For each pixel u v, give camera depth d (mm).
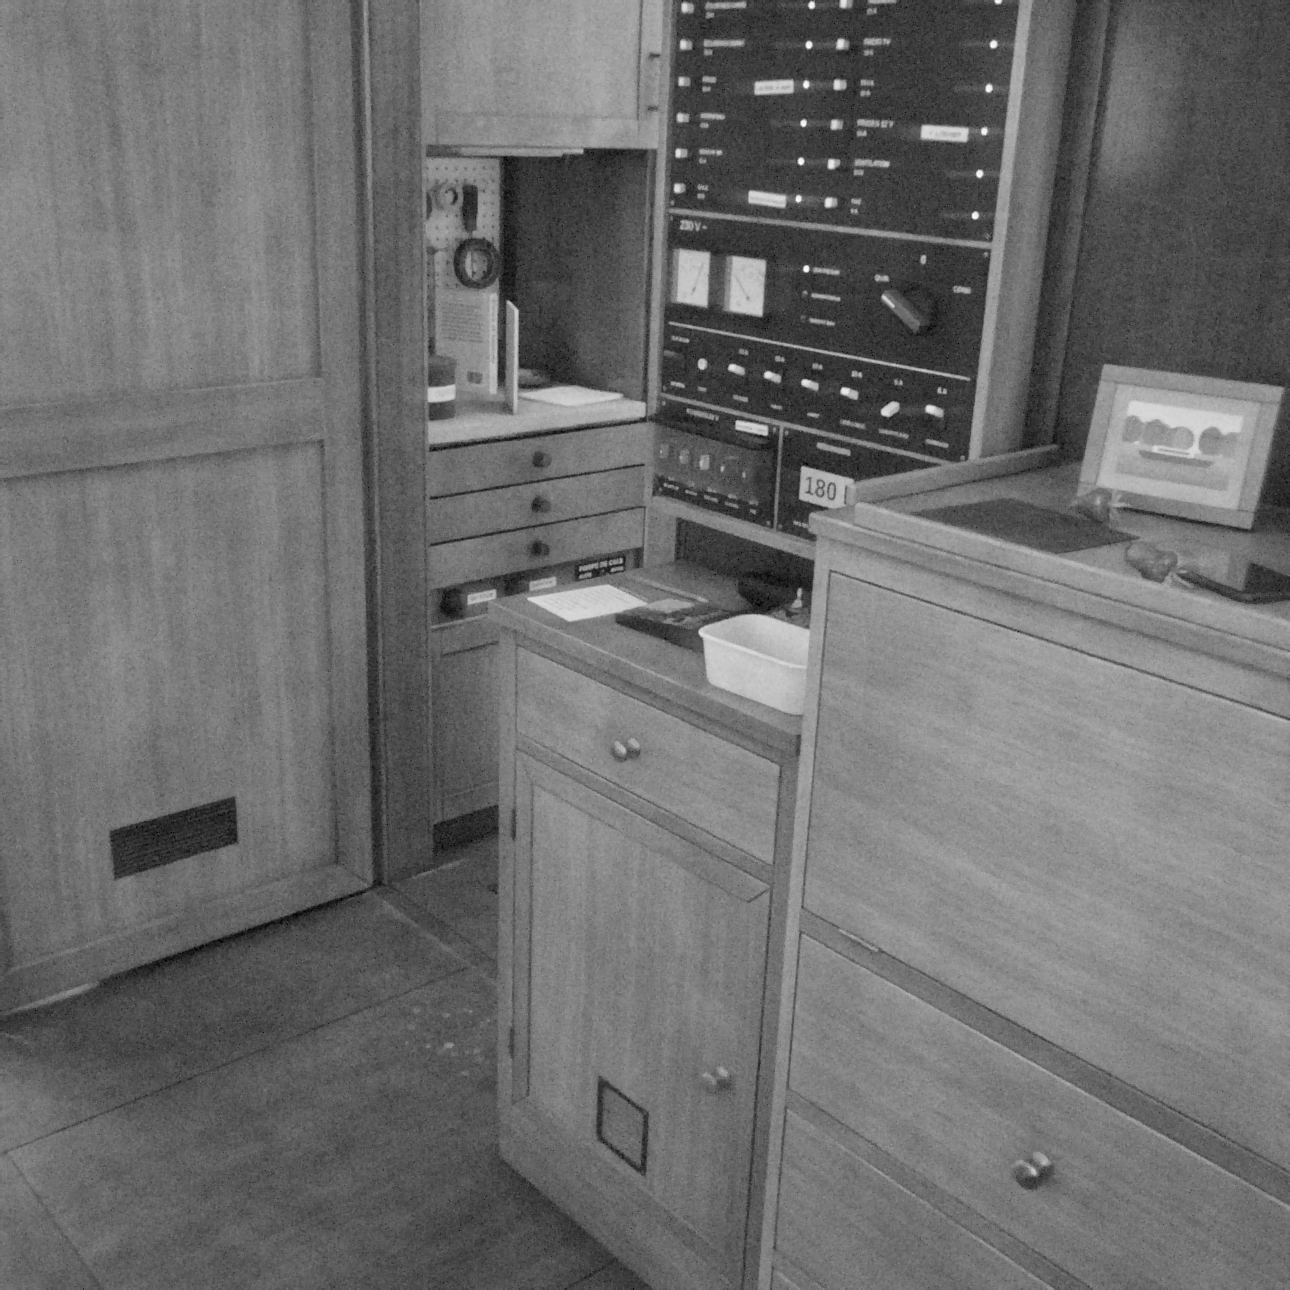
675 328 2022
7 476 2348
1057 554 1308
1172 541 1329
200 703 2699
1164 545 1315
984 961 1372
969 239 1644
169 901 2770
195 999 2680
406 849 3104
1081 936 1284
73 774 2575
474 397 3249
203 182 2439
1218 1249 1242
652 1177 2010
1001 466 1580
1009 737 1301
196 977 2746
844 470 1845
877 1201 1543
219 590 2662
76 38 2251
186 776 2722
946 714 1348
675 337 2025
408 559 2906
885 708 1402
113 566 2519
